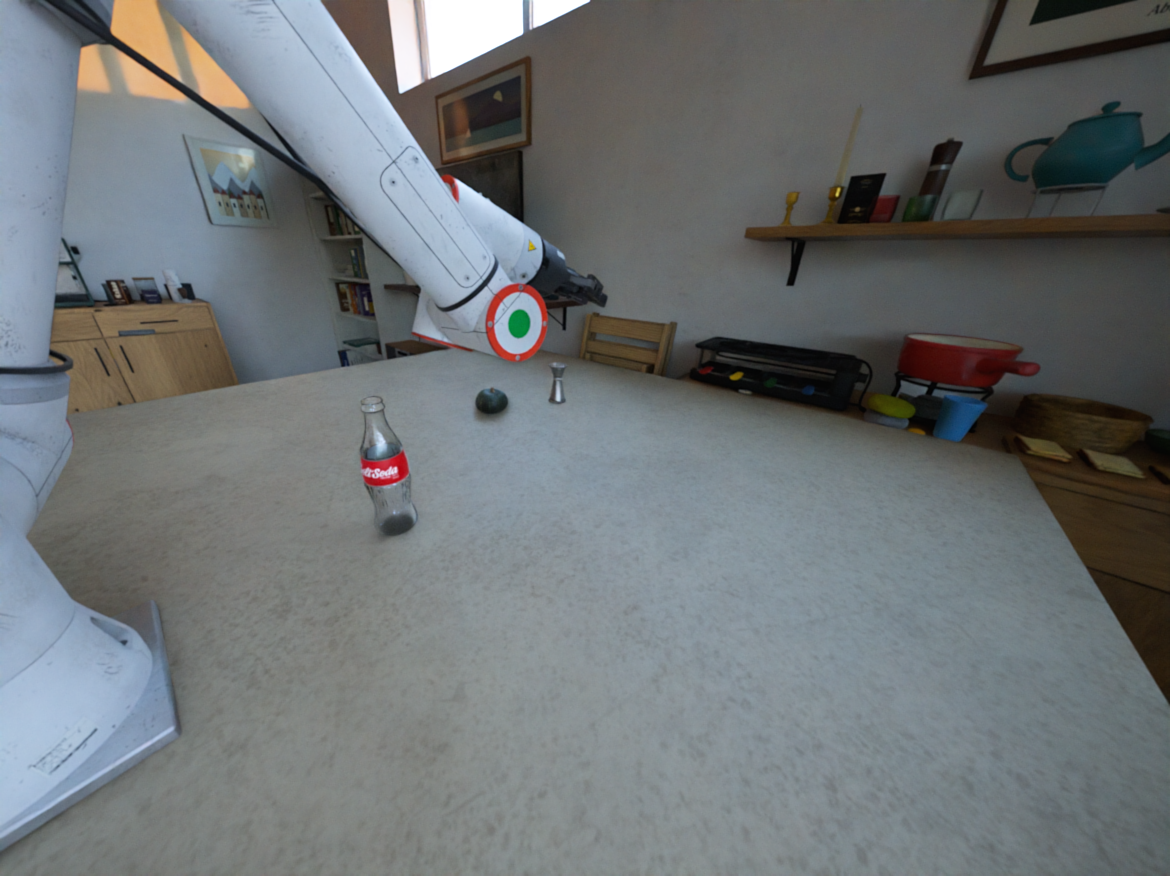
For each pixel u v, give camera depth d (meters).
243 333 2.824
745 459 0.661
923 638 0.347
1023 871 0.213
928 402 0.979
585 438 0.724
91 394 2.078
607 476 0.597
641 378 1.112
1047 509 0.542
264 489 0.542
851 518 0.512
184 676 0.301
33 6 0.232
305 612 0.357
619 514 0.508
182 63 2.244
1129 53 0.781
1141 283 0.853
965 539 0.477
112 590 0.375
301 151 0.258
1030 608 0.381
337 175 0.265
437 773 0.248
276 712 0.278
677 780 0.247
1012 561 0.443
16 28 0.229
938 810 0.237
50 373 0.285
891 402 0.916
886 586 0.403
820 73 1.084
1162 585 0.689
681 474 0.608
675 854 0.216
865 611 0.373
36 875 0.203
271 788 0.239
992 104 0.910
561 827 0.225
